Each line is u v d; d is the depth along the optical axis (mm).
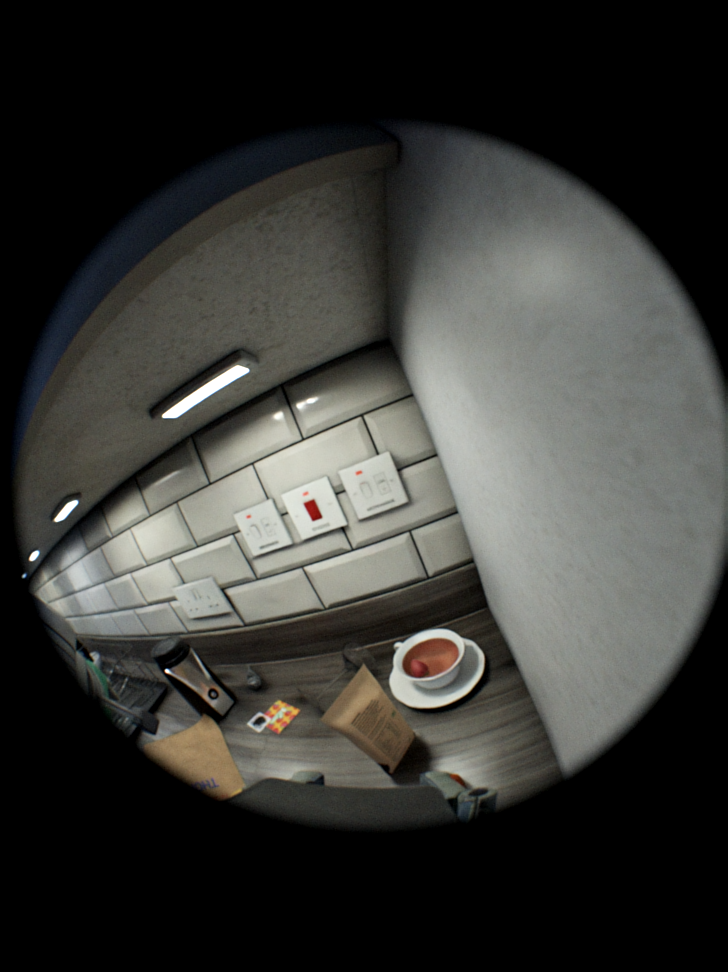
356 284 219
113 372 152
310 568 503
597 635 84
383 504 462
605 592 76
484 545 323
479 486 244
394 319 302
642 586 53
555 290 53
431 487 463
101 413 191
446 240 90
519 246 54
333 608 518
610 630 73
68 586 606
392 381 438
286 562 500
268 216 99
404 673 349
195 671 379
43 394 81
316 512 468
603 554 75
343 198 104
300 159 57
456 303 120
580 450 75
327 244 146
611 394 51
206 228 73
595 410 60
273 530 482
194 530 502
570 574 106
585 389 61
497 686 306
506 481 164
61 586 618
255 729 335
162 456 484
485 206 53
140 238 64
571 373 64
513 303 75
